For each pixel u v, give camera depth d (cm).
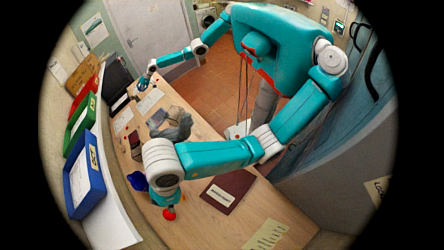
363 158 7.7
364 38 10.1
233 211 45.9
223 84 183.6
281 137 31.3
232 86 179.9
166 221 44.5
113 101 87.5
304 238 30.5
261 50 37.9
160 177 16.9
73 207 10.0
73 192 12.6
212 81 189.4
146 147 19.3
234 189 49.5
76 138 20.6
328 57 18.6
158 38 130.8
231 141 30.5
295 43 23.5
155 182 17.2
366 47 9.3
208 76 196.1
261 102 73.2
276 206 44.0
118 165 60.0
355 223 9.0
